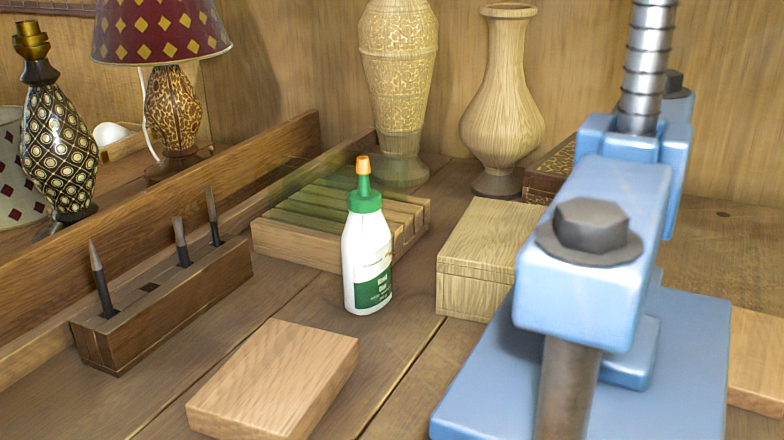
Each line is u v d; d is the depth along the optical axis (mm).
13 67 1550
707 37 834
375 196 615
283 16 1127
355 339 574
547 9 915
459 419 327
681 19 840
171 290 614
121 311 583
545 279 221
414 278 719
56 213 859
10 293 676
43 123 788
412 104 899
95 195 1072
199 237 756
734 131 866
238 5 1162
